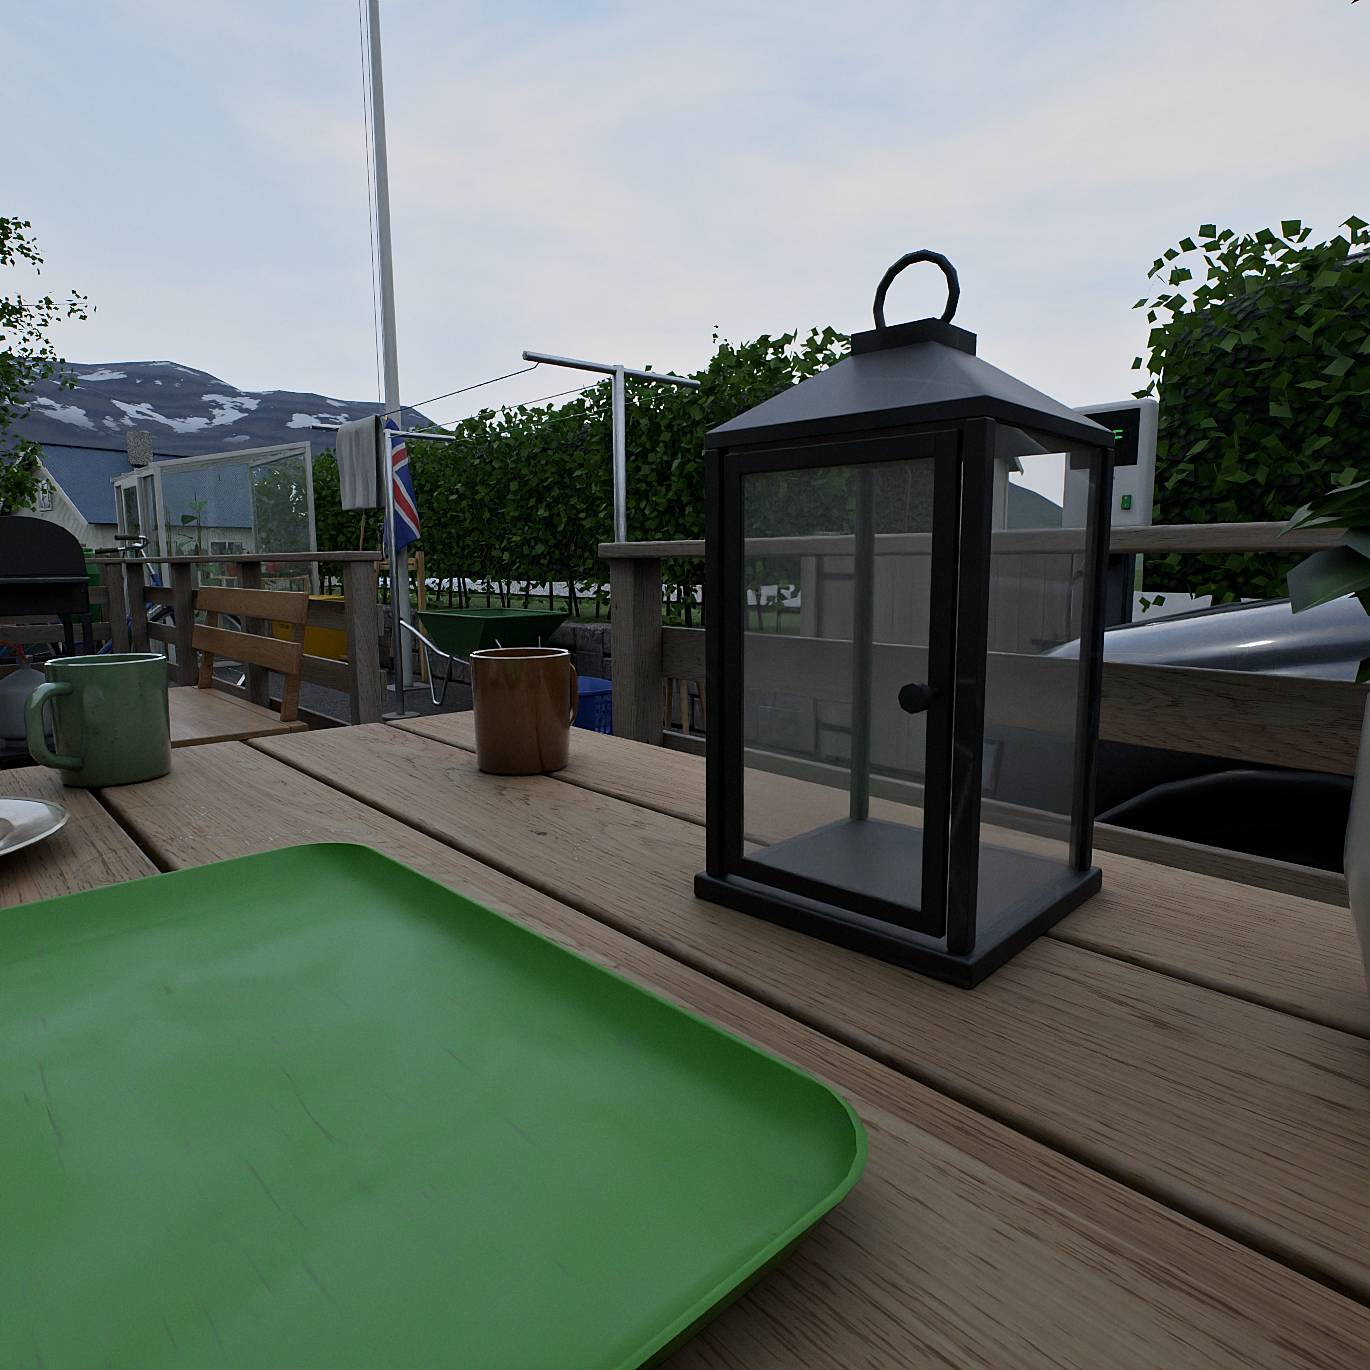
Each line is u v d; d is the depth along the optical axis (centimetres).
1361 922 29.9
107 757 67.6
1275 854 108.0
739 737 42.9
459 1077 28.6
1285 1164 25.0
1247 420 288.3
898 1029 32.4
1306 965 37.2
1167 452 325.0
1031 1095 28.3
